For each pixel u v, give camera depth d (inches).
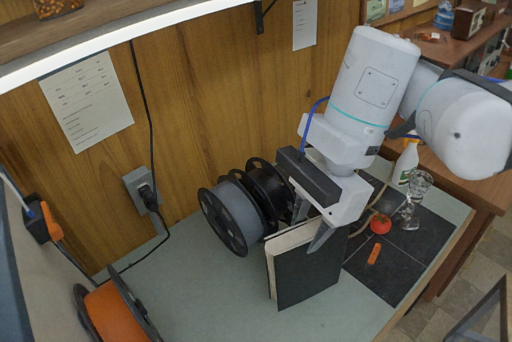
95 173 27.24
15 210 15.81
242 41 30.87
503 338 28.86
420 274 28.46
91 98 23.82
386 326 25.26
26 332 8.82
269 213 29.53
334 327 25.92
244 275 30.93
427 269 28.85
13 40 11.18
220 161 37.08
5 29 14.22
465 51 40.89
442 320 50.97
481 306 37.64
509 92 11.29
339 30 39.60
